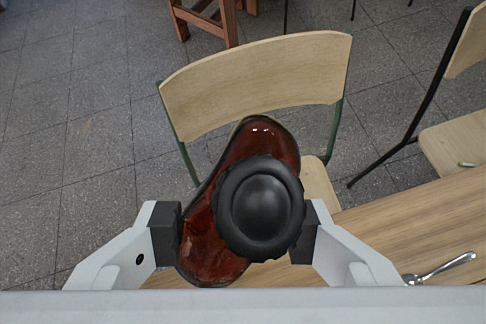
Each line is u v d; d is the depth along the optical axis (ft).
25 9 7.307
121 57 5.953
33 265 4.053
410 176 3.987
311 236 0.323
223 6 4.313
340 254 0.292
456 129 2.625
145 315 0.191
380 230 1.390
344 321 0.186
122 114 5.199
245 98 2.036
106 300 0.203
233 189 0.277
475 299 0.200
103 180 4.580
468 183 1.444
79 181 4.632
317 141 4.434
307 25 5.712
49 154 4.969
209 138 4.711
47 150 5.017
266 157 0.288
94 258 0.270
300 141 4.471
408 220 1.396
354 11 5.472
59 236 4.215
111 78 5.688
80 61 6.057
